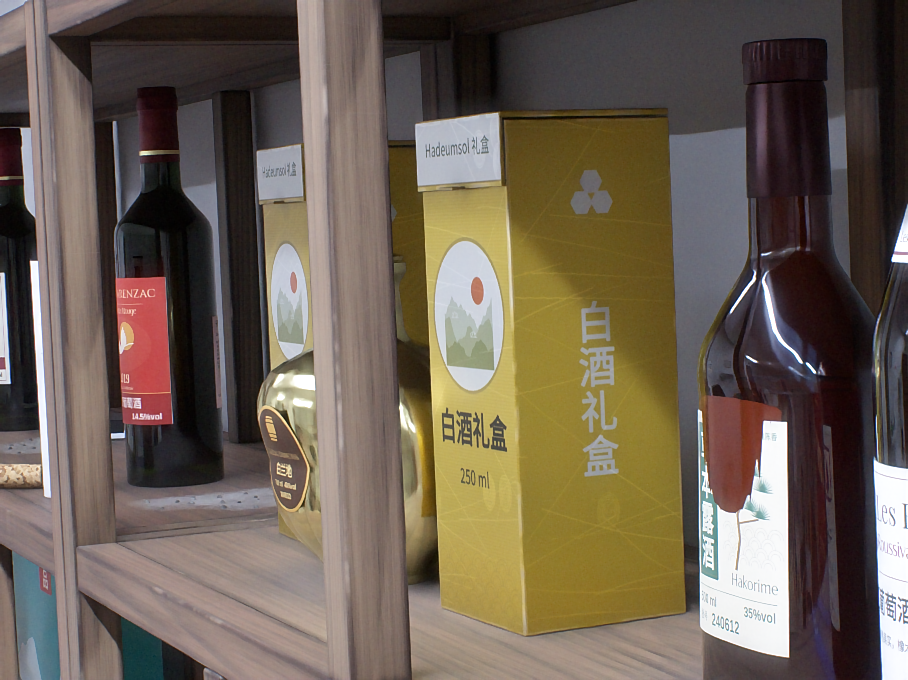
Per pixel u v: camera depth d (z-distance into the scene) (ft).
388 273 2.750
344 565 2.746
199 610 3.389
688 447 3.886
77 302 4.121
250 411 5.986
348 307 2.728
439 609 3.312
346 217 2.721
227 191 5.930
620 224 3.111
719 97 3.706
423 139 3.244
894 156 3.085
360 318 2.735
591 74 4.139
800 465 2.475
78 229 4.116
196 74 5.768
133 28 4.153
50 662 6.425
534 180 3.042
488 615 3.167
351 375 2.733
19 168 6.686
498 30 4.371
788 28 3.492
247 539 4.141
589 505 3.105
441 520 3.295
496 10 4.241
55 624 6.334
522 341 3.043
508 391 3.059
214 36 4.225
